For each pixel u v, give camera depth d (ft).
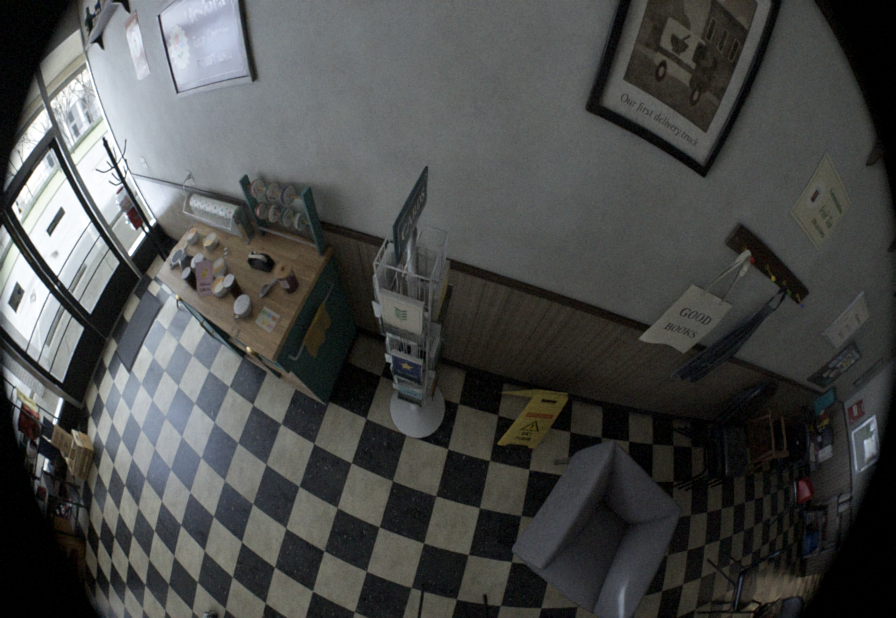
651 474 5.245
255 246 4.304
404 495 4.927
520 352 5.294
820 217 1.109
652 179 2.205
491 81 2.116
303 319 4.054
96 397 3.458
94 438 2.722
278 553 3.652
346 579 3.695
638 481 3.289
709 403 4.969
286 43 2.085
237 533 3.593
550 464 5.504
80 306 3.265
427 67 2.152
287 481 4.619
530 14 1.594
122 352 4.740
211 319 3.408
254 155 3.400
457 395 6.281
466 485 5.172
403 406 5.931
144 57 1.894
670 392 5.004
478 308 4.611
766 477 4.323
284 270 3.618
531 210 2.996
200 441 4.466
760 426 4.203
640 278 3.133
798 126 0.869
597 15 1.410
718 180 1.832
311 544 3.973
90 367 3.650
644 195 2.361
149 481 3.244
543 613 3.495
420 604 3.318
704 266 2.583
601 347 4.452
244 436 4.902
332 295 4.933
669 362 4.200
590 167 2.399
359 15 1.848
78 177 2.461
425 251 2.612
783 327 2.447
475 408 6.148
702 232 2.307
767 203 1.605
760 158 1.392
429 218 3.516
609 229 2.815
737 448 3.546
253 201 3.956
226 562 3.075
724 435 3.853
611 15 1.362
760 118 1.163
